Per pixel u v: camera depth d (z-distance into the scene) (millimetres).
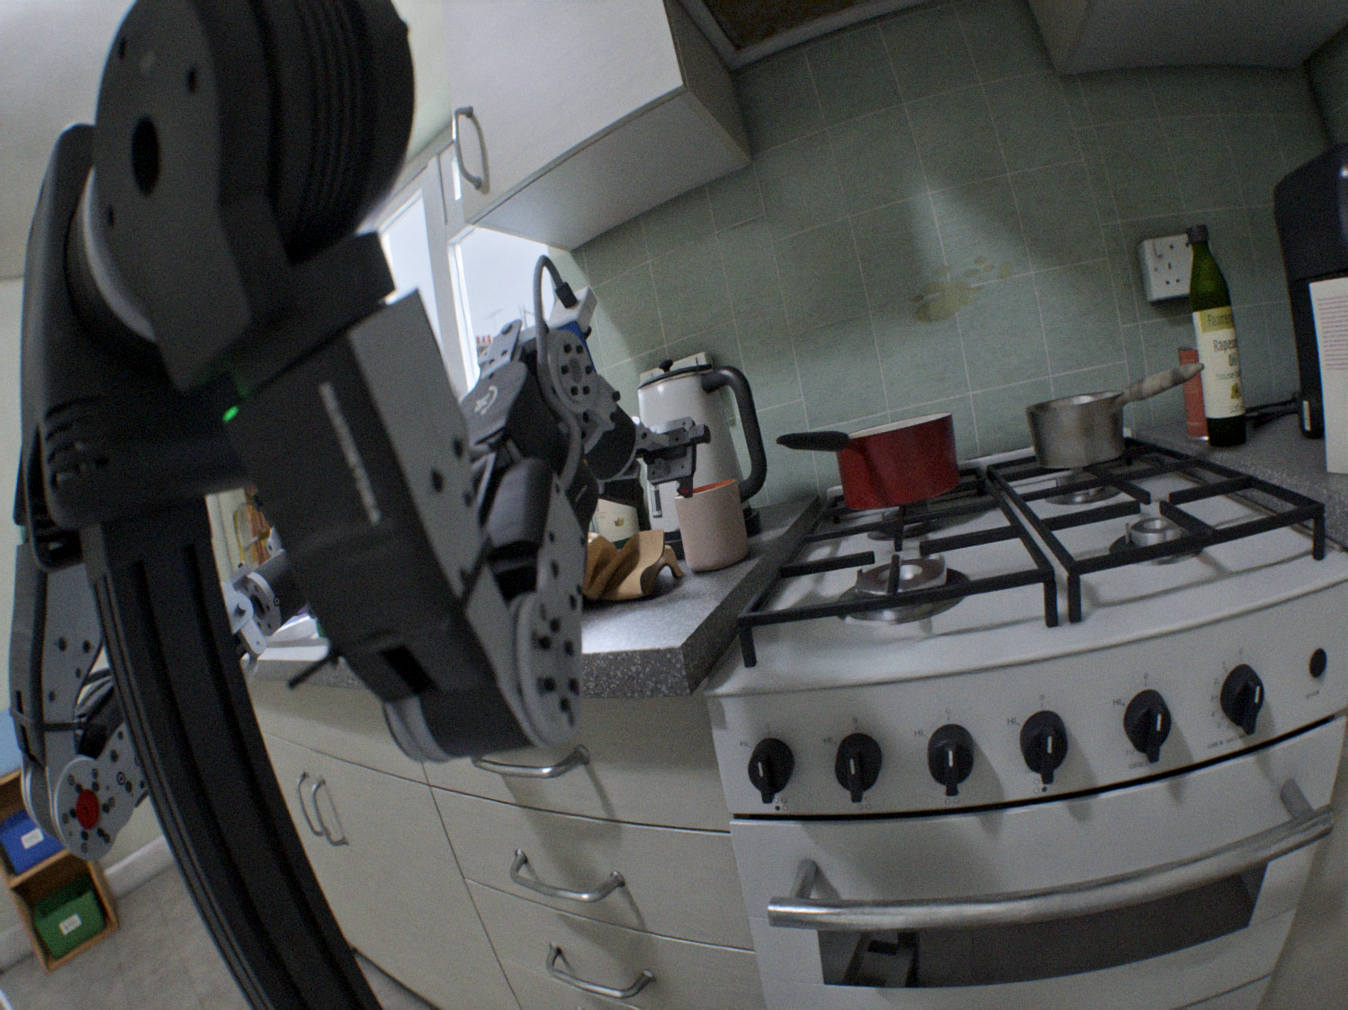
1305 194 313
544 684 215
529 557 245
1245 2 292
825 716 401
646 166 829
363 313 145
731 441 794
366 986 224
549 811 597
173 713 168
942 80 729
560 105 705
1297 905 211
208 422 167
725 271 966
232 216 96
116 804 197
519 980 728
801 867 416
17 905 677
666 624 487
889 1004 415
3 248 860
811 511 904
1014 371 784
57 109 688
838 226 864
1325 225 287
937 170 772
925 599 384
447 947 819
